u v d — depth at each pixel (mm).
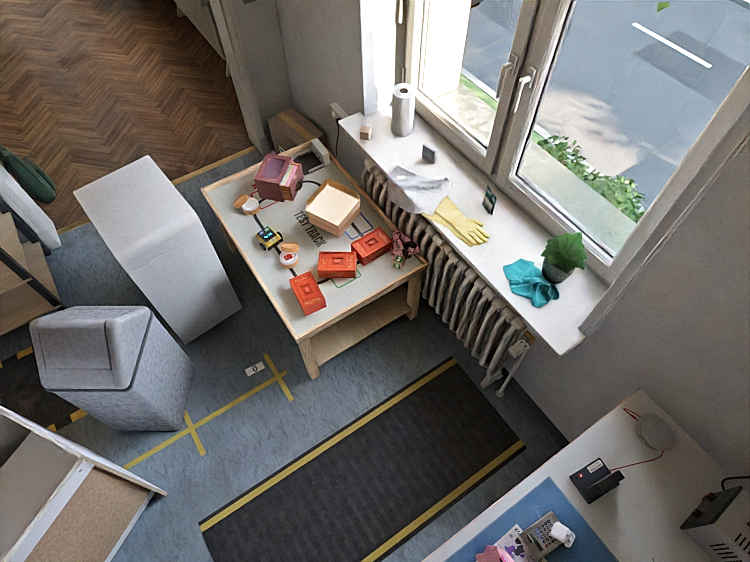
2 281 2491
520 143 1961
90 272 3022
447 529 2211
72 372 1911
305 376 2625
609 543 1387
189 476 2354
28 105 3935
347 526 2219
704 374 1427
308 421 2491
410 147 2398
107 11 4708
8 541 1810
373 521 2228
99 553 1982
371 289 2312
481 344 2416
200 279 2406
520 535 1391
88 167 3532
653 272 1406
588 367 1907
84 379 1919
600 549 1377
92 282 2981
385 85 2466
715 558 1340
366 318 2661
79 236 3181
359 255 2352
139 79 4103
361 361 2668
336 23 2313
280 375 2630
